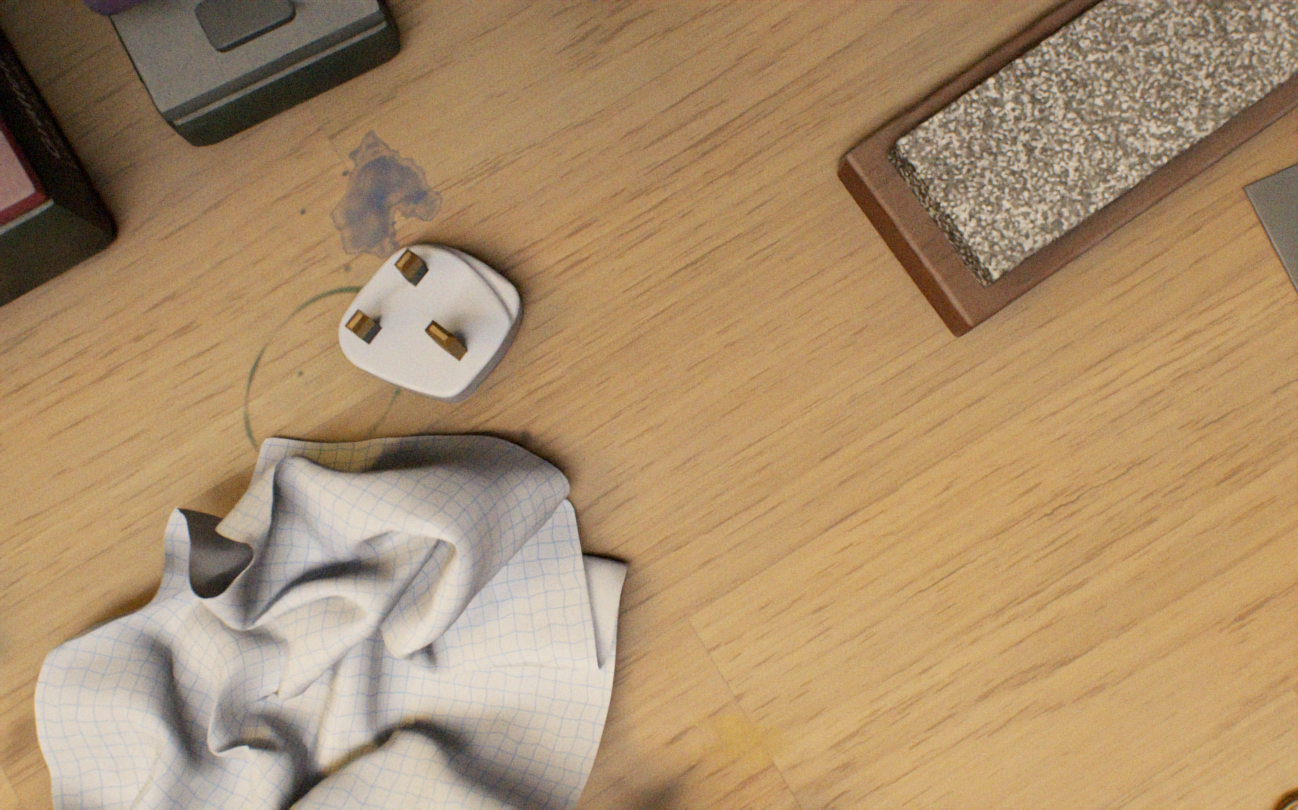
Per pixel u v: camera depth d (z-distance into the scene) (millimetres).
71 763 324
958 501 343
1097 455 345
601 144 356
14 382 346
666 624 338
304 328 348
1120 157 325
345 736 320
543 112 357
